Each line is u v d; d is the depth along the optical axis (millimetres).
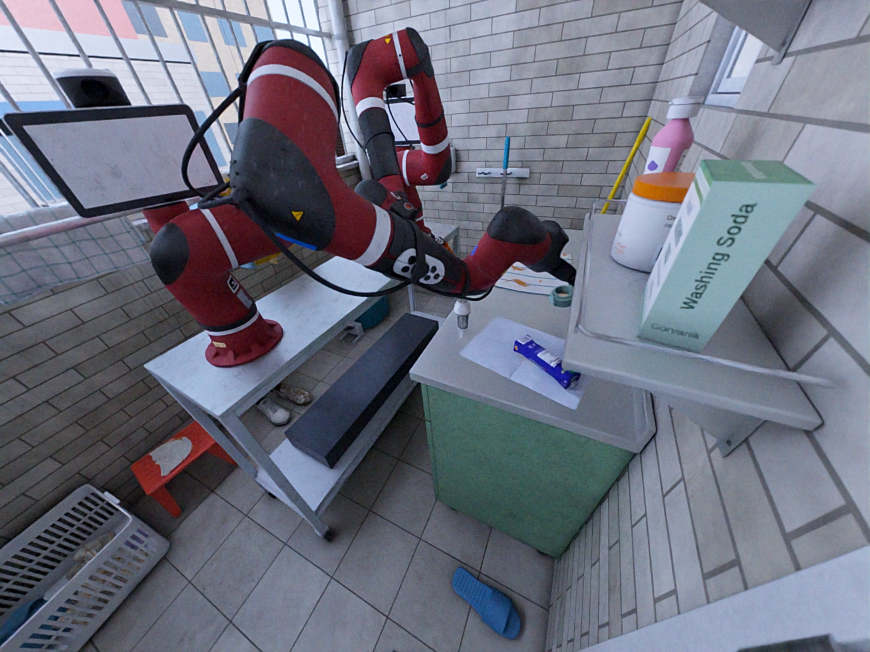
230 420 668
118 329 1160
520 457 739
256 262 1166
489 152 1784
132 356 1219
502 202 1817
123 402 1224
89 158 503
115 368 1177
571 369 293
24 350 958
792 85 353
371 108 818
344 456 1223
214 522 1252
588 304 363
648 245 395
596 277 415
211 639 964
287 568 1105
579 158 1607
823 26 323
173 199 598
